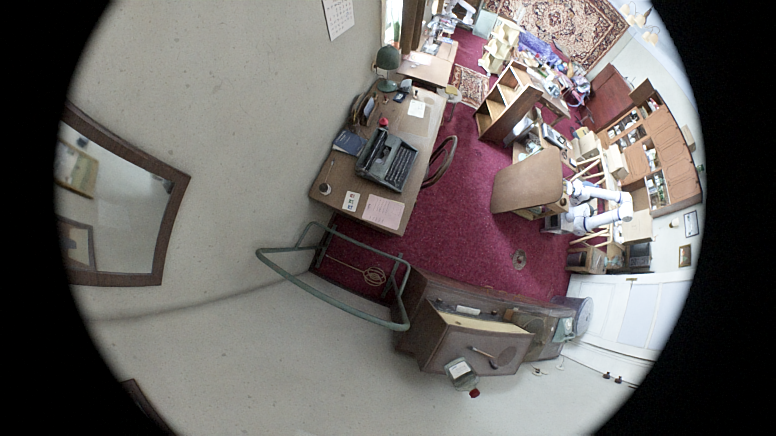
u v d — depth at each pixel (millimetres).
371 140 957
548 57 2258
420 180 1000
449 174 1825
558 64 2252
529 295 1330
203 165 321
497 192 1655
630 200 430
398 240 1614
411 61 1372
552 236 1539
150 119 134
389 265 1539
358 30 723
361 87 1121
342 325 782
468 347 395
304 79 585
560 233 1415
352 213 943
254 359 284
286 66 465
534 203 1088
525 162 1344
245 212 545
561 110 1290
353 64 873
